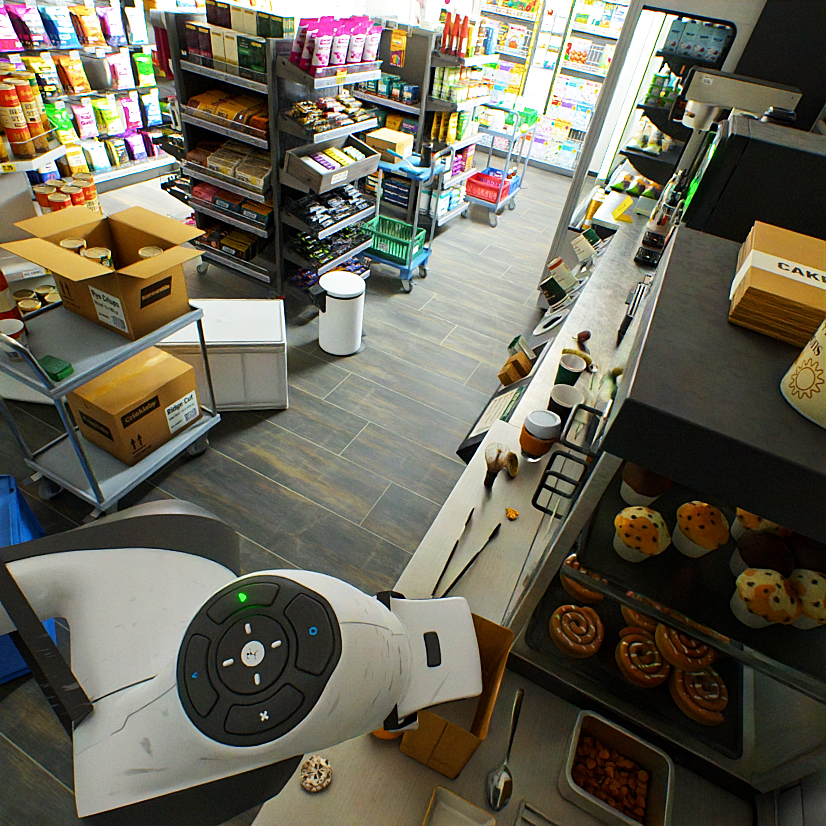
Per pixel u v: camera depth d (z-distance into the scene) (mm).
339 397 2845
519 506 1188
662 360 573
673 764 763
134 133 4471
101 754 244
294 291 3317
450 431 2765
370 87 4047
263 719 210
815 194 1366
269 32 2614
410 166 3275
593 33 5958
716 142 1483
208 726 211
